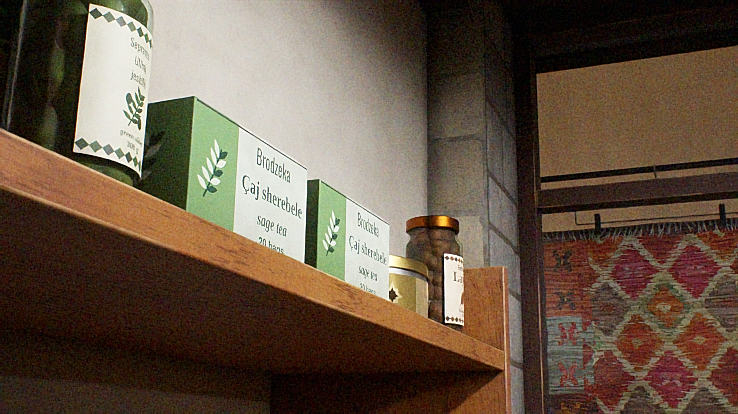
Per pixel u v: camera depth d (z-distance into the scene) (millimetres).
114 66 405
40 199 318
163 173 461
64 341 750
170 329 668
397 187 1624
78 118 390
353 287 588
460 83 1829
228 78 1066
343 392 1048
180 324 639
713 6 1960
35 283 481
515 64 2106
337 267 622
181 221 402
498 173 1848
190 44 991
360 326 635
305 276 520
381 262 702
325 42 1362
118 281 471
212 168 475
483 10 1860
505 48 2033
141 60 422
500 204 1841
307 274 523
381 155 1558
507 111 1998
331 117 1359
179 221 401
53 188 325
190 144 459
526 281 1961
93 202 345
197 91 997
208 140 474
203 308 561
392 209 1587
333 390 1054
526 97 2074
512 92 2066
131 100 411
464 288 1025
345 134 1407
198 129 466
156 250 393
